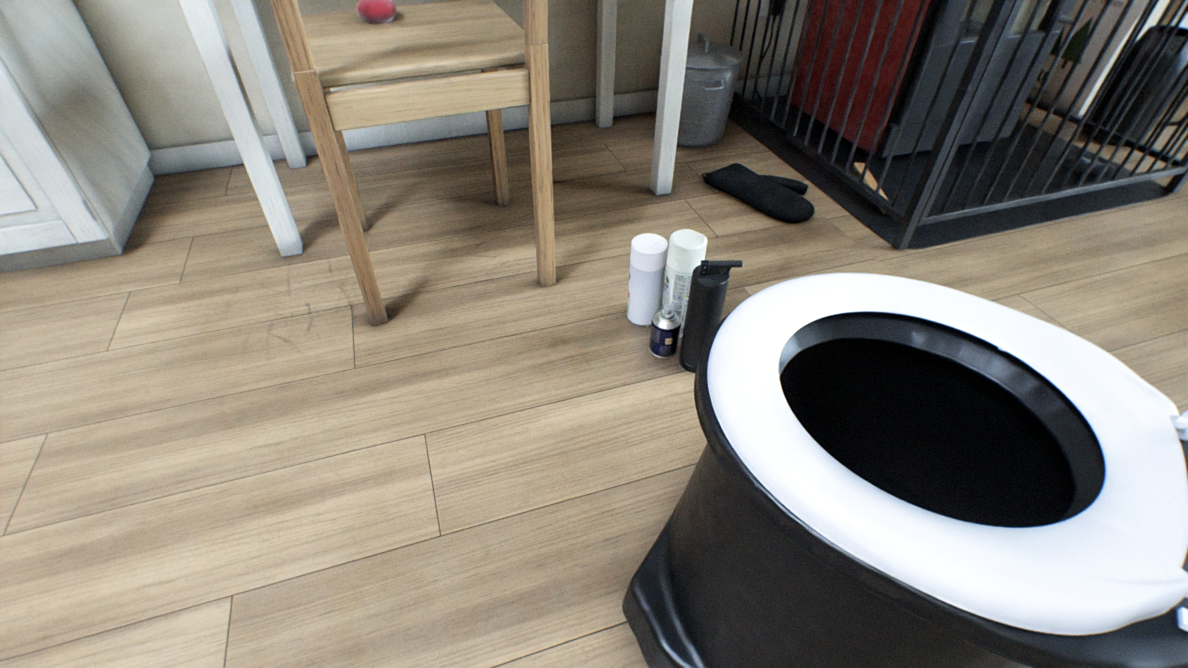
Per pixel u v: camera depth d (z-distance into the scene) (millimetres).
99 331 1148
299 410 1002
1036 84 2056
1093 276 1294
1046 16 1512
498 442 953
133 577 786
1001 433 629
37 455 931
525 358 1097
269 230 1419
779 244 1383
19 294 1233
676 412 1002
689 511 673
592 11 1716
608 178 1621
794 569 516
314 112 882
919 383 678
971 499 716
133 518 850
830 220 1463
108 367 1076
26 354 1100
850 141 1711
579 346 1122
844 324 624
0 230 1198
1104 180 1458
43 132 1123
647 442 955
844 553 428
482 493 883
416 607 758
